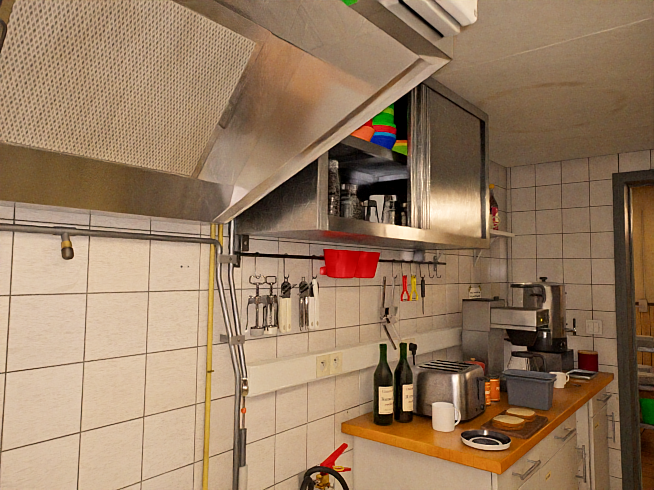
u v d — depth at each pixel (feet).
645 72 6.068
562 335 9.643
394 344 6.855
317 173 4.322
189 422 4.615
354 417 6.600
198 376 4.706
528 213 11.068
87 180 3.555
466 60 5.741
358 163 5.989
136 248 4.256
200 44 3.500
